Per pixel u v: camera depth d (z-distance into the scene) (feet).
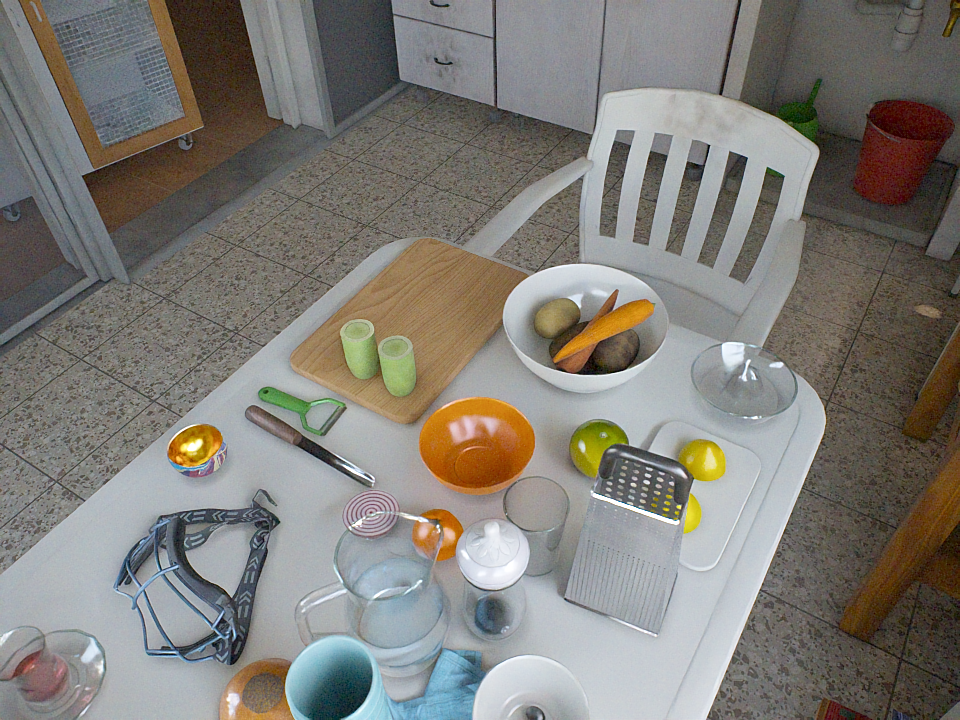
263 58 9.377
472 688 2.496
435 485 3.101
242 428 3.334
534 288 3.582
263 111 10.197
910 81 8.345
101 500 3.083
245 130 9.857
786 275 4.306
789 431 3.249
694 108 4.842
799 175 4.636
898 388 6.527
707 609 2.705
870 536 5.546
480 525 2.387
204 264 7.943
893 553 4.374
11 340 7.187
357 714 1.960
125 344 7.136
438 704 2.472
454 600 2.752
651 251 5.447
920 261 7.696
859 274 7.579
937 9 7.803
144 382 6.791
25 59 6.079
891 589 4.569
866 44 8.352
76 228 7.318
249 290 7.635
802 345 6.913
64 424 6.473
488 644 2.636
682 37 7.646
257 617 2.725
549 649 2.619
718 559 2.809
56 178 6.906
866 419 6.301
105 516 3.036
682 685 2.521
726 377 3.474
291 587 2.803
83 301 7.579
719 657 2.580
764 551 2.853
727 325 5.150
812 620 5.117
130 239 8.250
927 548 4.210
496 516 2.992
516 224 4.725
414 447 3.238
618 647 2.618
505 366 3.555
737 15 7.300
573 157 9.214
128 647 2.660
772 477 3.088
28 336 7.238
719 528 2.895
